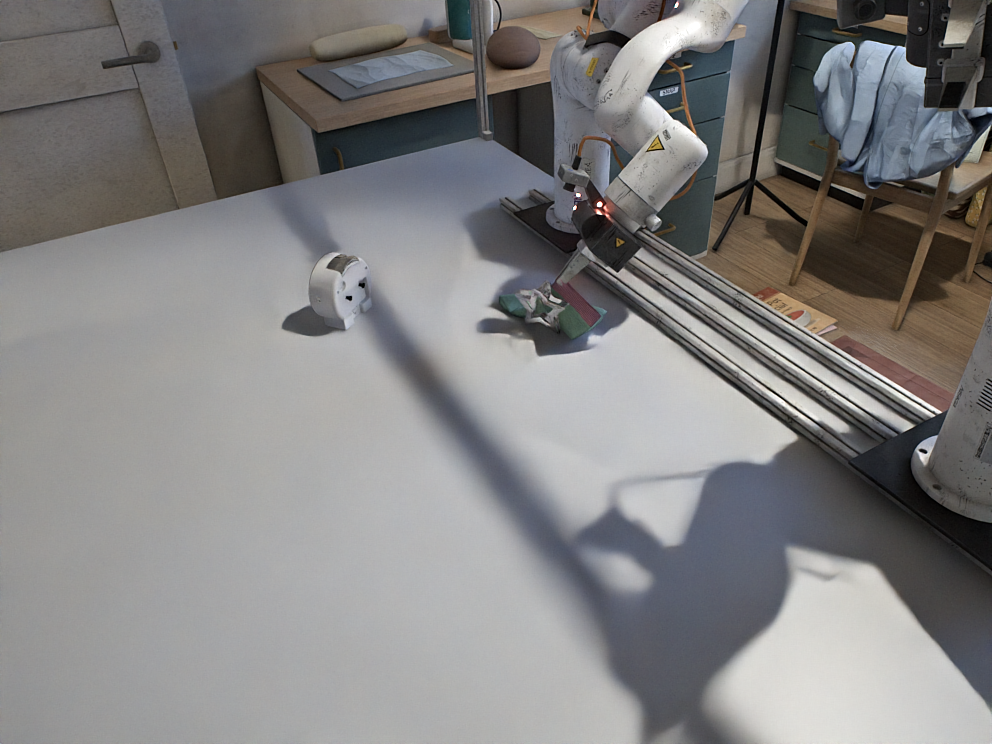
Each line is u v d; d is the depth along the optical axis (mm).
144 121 1978
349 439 950
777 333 1087
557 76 1188
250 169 2325
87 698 687
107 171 2000
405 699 671
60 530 852
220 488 892
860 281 2734
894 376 2282
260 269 1316
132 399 1038
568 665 689
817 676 669
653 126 1016
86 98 1891
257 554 810
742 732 633
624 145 1042
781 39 3118
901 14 625
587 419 958
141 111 1963
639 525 816
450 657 702
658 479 869
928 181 2315
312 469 910
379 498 867
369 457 922
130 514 866
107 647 728
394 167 1655
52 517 868
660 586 753
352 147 1904
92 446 964
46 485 911
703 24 992
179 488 896
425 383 1034
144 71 1909
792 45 3165
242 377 1066
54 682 701
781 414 938
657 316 1109
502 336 1115
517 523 827
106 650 725
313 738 647
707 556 779
